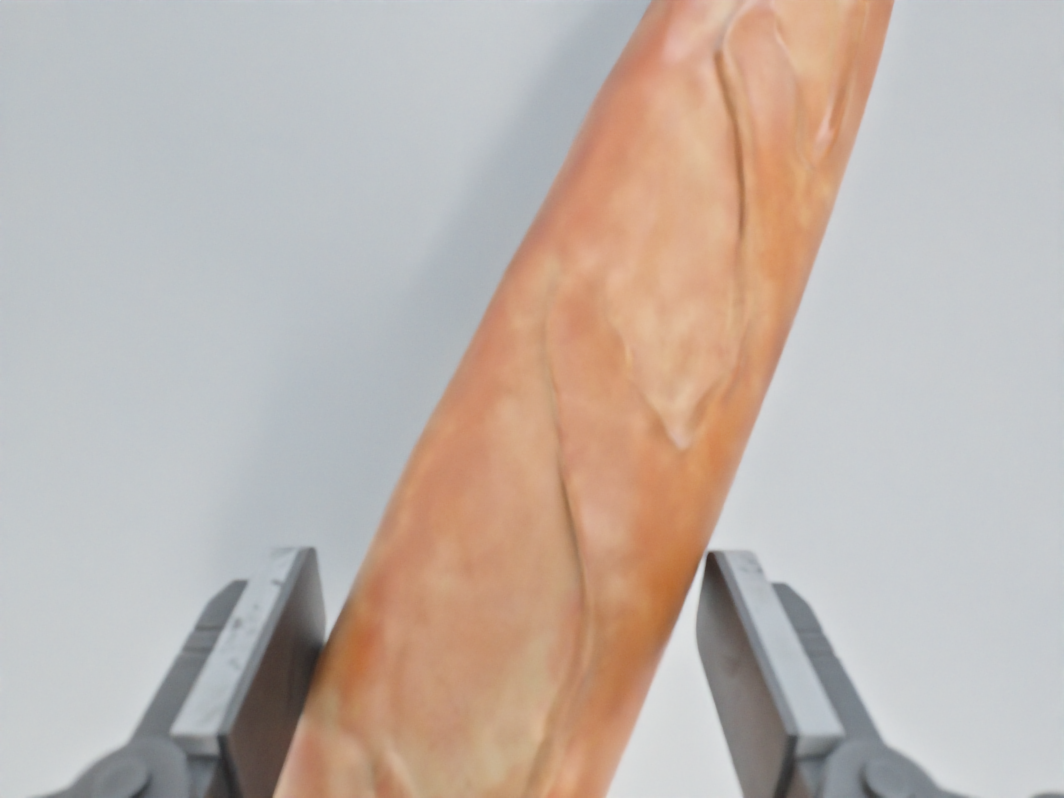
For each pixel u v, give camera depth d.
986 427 0.192
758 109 0.113
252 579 0.102
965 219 0.186
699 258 0.112
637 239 0.109
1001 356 0.189
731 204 0.112
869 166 0.186
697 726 0.206
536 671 0.100
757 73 0.115
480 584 0.100
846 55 0.121
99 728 0.217
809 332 0.192
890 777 0.072
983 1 0.180
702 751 0.206
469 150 0.192
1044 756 0.200
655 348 0.109
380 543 0.111
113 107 0.196
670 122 0.114
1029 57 0.181
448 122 0.191
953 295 0.188
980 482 0.193
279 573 0.103
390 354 0.199
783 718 0.082
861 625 0.199
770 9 0.117
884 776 0.072
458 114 0.191
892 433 0.193
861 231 0.188
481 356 0.114
